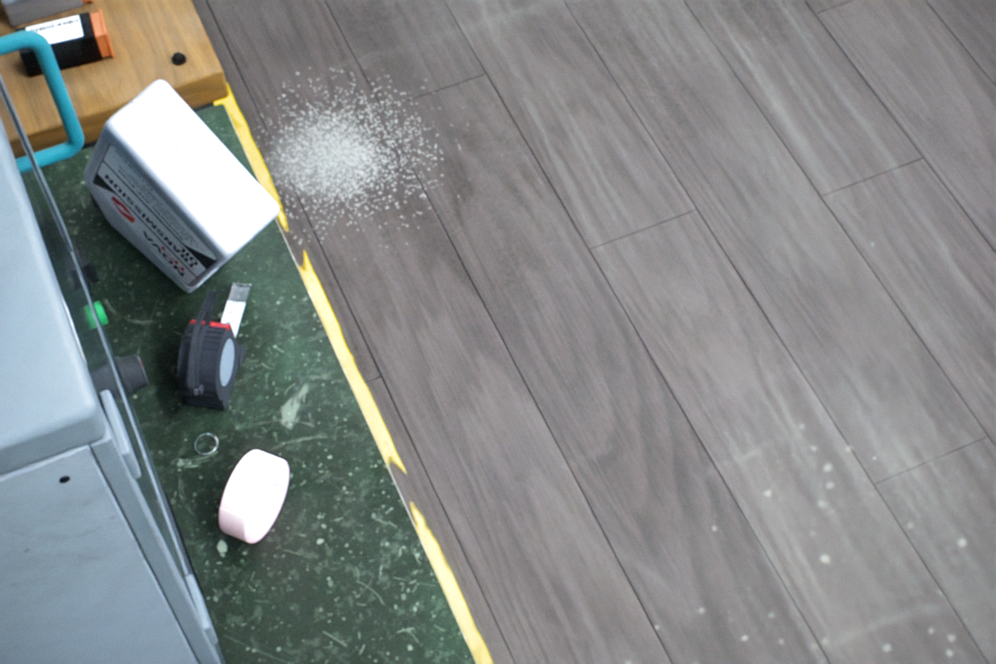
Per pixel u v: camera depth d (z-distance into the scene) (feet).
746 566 6.724
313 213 7.805
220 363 4.122
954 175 7.847
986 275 7.515
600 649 6.535
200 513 4.068
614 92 8.192
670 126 8.059
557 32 8.432
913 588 6.652
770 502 6.886
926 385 7.191
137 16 4.946
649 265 7.589
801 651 6.511
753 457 7.009
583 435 7.088
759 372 7.248
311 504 4.075
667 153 7.963
